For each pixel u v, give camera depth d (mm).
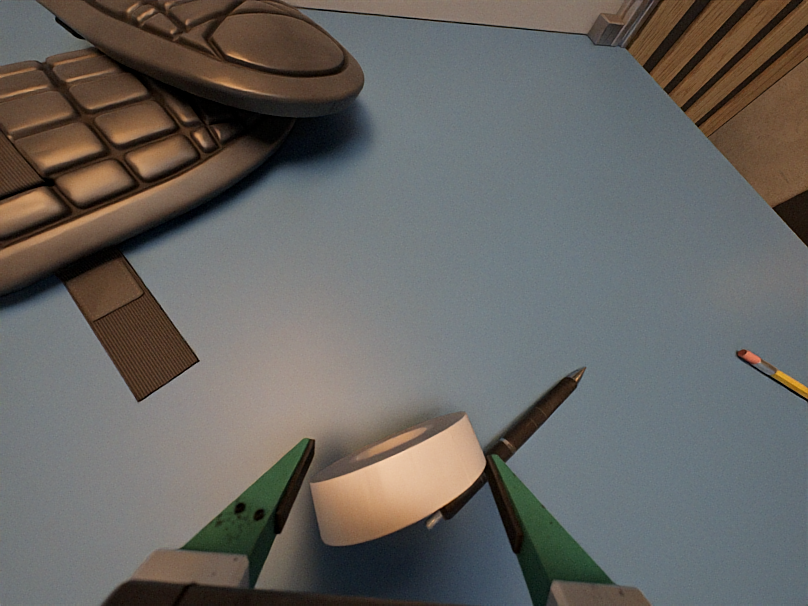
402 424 160
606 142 312
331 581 128
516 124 300
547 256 229
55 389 141
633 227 260
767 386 209
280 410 153
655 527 158
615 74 386
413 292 196
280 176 221
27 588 113
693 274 247
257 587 123
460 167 258
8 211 141
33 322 152
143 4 164
